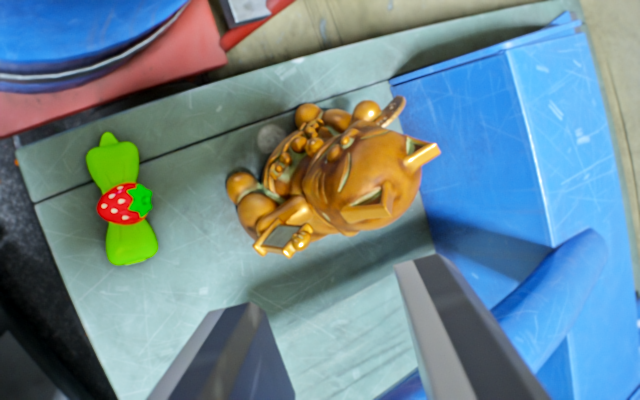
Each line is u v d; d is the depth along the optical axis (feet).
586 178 0.748
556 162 0.709
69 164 0.665
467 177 0.817
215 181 0.762
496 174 0.759
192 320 0.741
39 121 2.031
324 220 0.667
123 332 0.694
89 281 0.674
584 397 0.754
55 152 0.656
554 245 0.704
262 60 2.932
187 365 0.196
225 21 3.154
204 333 0.230
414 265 0.242
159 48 2.277
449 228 0.896
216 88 0.764
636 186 1.297
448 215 0.887
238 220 0.777
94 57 1.600
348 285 0.865
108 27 1.341
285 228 0.650
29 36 1.212
